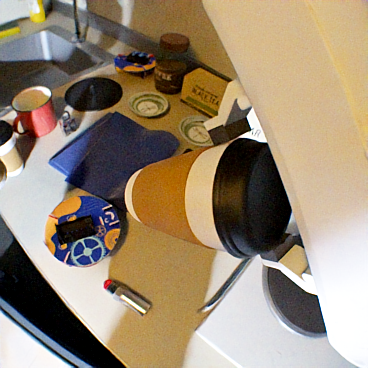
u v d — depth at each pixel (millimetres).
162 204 143
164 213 143
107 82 625
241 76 89
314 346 335
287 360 320
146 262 390
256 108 91
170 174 142
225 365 318
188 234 136
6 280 889
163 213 144
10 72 786
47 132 497
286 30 65
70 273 359
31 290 1077
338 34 56
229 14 77
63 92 589
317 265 101
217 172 114
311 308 359
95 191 435
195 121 570
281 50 70
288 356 323
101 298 347
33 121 455
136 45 745
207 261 407
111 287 340
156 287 371
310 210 92
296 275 129
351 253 83
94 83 616
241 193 108
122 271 376
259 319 352
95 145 494
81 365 703
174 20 612
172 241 417
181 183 131
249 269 397
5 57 735
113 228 377
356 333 96
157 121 572
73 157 472
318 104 70
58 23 834
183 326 344
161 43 528
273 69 76
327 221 87
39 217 400
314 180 84
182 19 595
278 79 76
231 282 324
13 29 742
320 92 67
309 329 339
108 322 330
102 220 401
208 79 569
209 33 575
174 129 565
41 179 441
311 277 119
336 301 99
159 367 306
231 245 117
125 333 325
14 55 758
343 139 68
